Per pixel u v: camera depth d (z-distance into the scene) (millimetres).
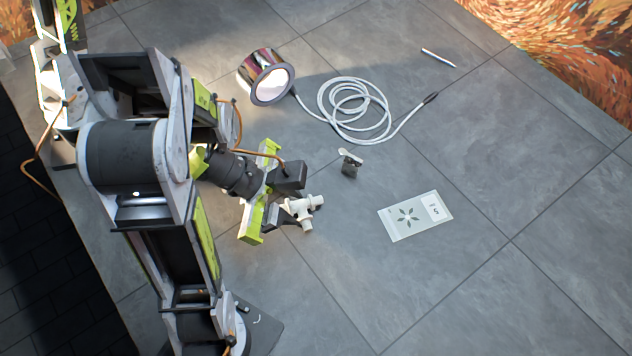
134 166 278
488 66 871
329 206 708
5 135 1761
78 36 604
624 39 717
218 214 698
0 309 1414
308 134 780
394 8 955
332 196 717
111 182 284
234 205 706
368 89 836
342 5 958
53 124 645
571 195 725
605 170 751
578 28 771
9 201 1612
